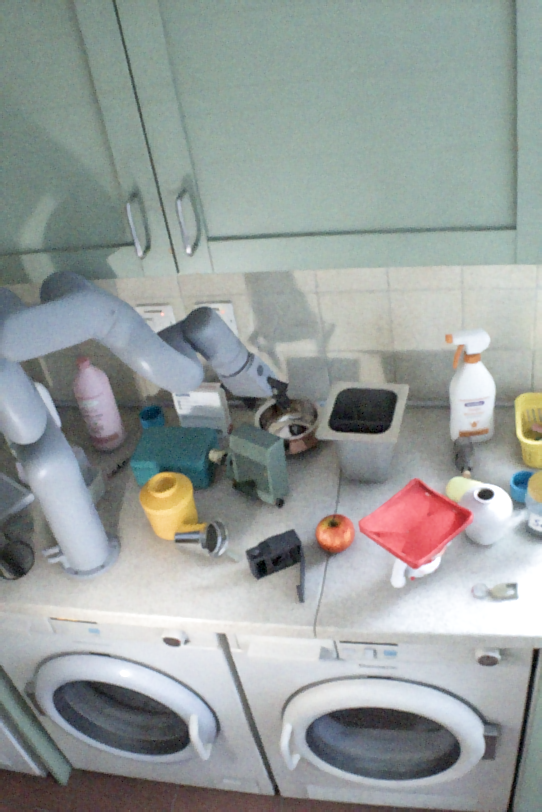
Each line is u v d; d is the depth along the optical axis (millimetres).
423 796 1917
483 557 1476
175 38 1091
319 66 1085
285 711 1701
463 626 1367
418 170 1160
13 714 1924
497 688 1544
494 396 1781
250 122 1157
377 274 1636
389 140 1138
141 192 1254
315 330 1753
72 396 2010
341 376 1821
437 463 1682
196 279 1721
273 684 1669
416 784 1779
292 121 1145
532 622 1350
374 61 1067
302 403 1816
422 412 1812
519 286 1593
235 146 1186
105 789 2150
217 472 1759
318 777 1936
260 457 1593
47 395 1788
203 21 1069
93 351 1902
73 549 1539
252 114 1148
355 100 1108
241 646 1586
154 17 1067
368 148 1152
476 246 1214
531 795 1732
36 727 2031
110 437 1838
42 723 2027
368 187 1192
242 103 1140
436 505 1414
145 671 1701
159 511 1562
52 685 1765
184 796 2109
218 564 1558
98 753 2083
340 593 1463
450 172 1153
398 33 1035
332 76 1091
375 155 1157
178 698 1714
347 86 1097
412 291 1647
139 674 1693
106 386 1779
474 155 1129
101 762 2126
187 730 1831
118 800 2120
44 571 1604
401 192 1188
